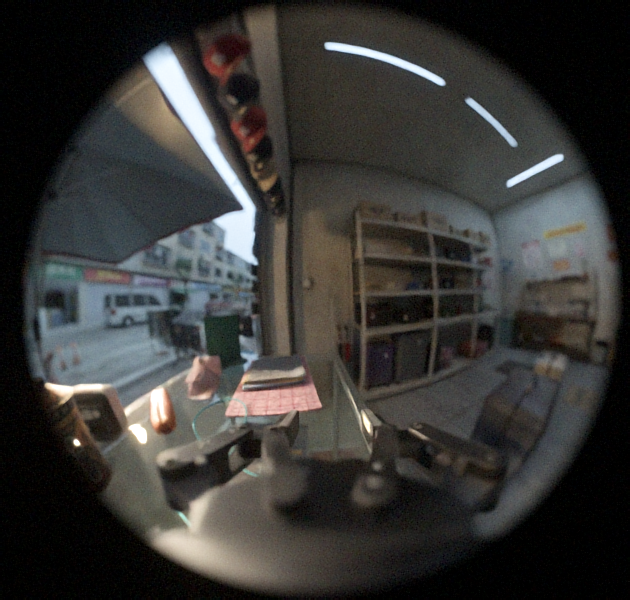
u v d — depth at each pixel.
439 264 1.622
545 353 0.394
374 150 1.424
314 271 1.688
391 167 1.700
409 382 1.460
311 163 1.659
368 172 1.734
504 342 1.747
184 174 0.792
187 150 0.550
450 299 1.876
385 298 1.768
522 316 1.385
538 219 0.933
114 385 0.759
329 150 1.481
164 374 1.490
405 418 1.018
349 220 1.716
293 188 1.803
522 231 1.367
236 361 0.438
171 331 1.753
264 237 1.422
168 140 0.401
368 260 1.576
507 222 1.670
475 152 0.906
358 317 1.607
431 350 1.545
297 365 0.397
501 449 0.171
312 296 1.690
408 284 1.543
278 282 1.508
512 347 1.547
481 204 1.925
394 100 0.661
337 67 0.399
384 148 1.361
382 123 0.984
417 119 0.811
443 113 0.613
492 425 0.257
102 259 0.915
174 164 0.636
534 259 1.219
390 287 1.501
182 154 0.568
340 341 1.612
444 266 1.721
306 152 1.505
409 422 0.957
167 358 2.038
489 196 1.595
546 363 0.318
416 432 0.054
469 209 1.939
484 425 0.290
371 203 1.373
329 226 1.696
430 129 0.883
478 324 1.968
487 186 1.388
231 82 0.151
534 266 1.241
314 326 1.697
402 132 1.048
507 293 1.948
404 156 1.431
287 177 1.437
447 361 1.563
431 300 1.671
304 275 1.679
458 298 1.895
